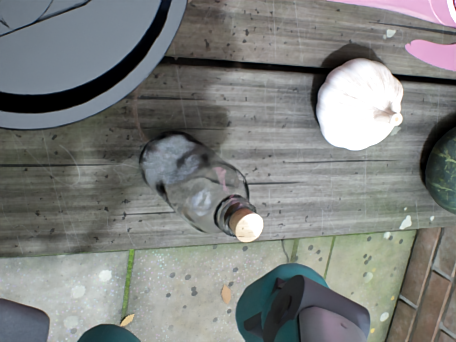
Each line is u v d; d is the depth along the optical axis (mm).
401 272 1848
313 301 198
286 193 490
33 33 172
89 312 1437
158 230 452
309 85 466
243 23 427
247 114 452
